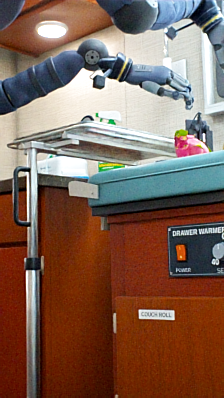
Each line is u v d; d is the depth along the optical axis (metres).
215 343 1.210
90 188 1.441
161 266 1.342
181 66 2.198
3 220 2.071
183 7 1.388
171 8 1.328
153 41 2.311
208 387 1.213
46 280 1.937
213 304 1.220
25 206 1.998
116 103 2.415
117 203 1.411
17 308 1.984
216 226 1.249
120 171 1.398
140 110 2.327
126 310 1.372
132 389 1.343
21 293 1.976
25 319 1.953
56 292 1.959
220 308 1.208
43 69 1.427
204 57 2.092
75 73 1.426
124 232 1.423
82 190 1.459
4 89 1.442
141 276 1.378
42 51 2.726
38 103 2.741
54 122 2.657
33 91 1.436
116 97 2.418
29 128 2.770
